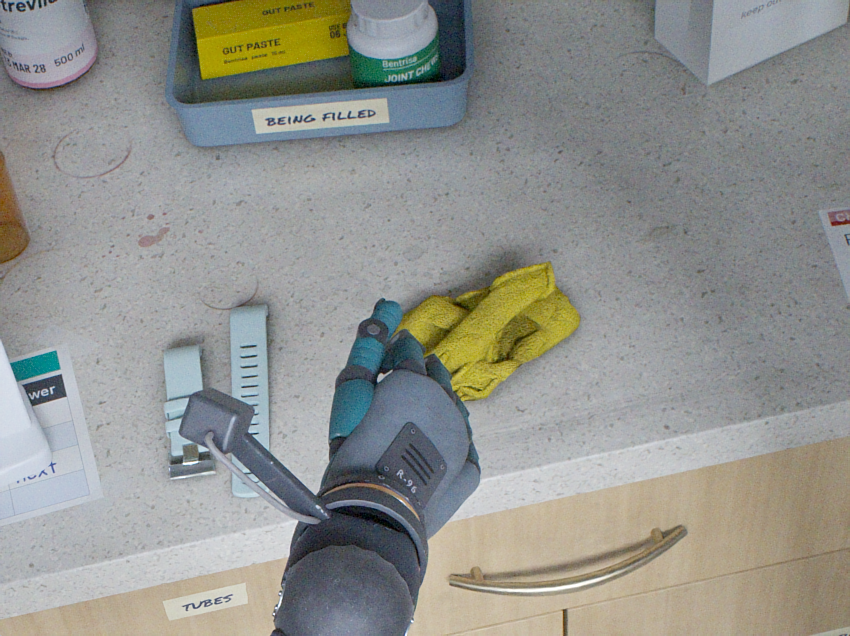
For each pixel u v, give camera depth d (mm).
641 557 1236
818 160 1265
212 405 811
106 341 1287
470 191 1307
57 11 1394
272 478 839
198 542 1175
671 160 1290
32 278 1336
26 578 1183
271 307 1277
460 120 1351
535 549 1251
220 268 1308
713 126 1302
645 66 1350
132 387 1258
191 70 1419
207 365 1257
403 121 1340
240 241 1320
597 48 1370
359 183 1332
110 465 1222
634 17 1383
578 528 1238
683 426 1156
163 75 1440
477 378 1190
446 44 1400
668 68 1344
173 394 1230
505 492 1174
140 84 1439
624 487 1207
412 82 1334
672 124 1310
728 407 1158
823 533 1282
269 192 1343
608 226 1265
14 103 1454
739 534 1269
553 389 1192
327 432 1205
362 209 1316
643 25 1376
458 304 1233
